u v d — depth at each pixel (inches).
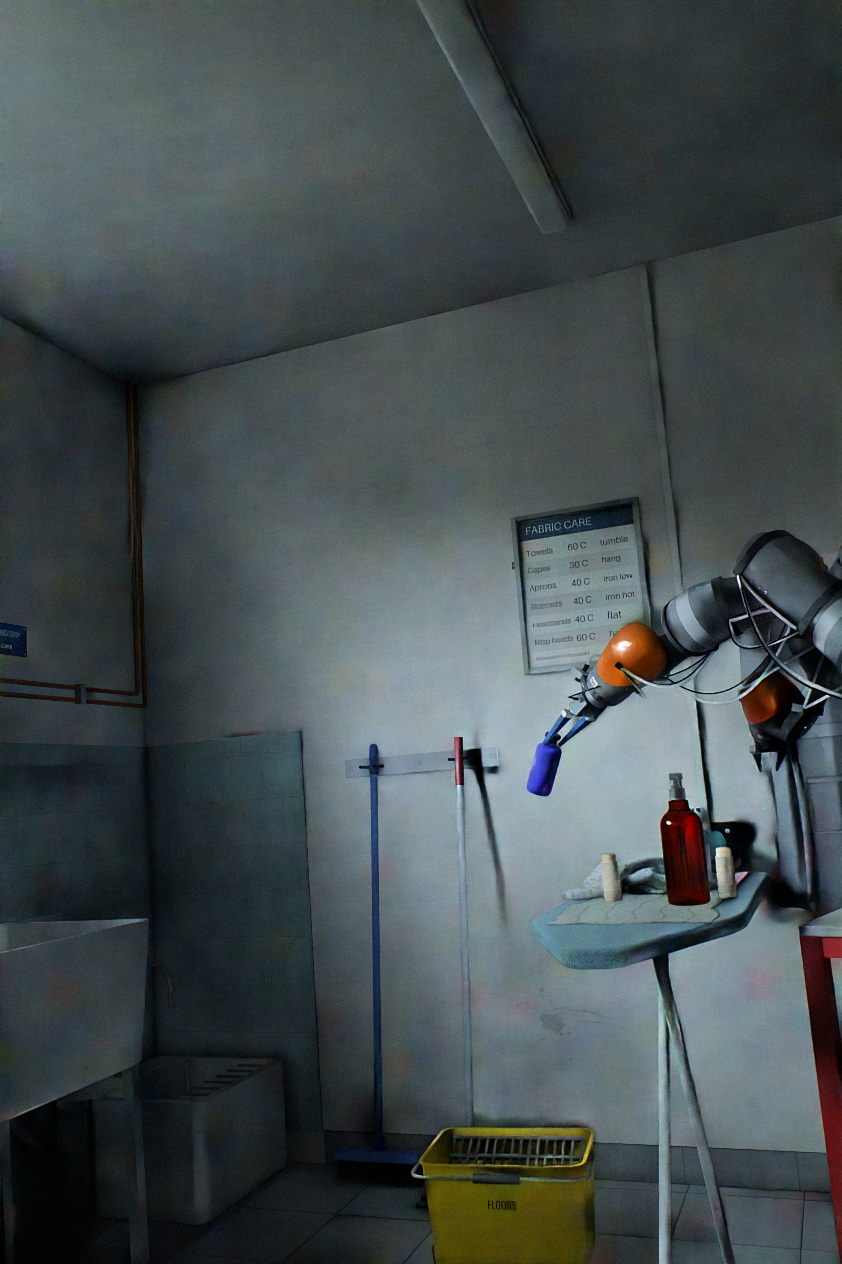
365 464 139.29
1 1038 84.66
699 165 108.91
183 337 139.34
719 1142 113.93
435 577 133.76
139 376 150.60
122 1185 116.84
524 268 127.68
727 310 124.33
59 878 126.79
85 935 94.79
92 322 133.27
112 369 147.59
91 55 86.86
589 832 122.92
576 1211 94.85
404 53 89.34
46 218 109.69
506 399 133.13
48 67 87.87
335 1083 130.56
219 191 107.19
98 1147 118.46
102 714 138.58
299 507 142.14
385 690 134.40
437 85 93.66
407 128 99.36
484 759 127.92
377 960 125.58
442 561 133.67
